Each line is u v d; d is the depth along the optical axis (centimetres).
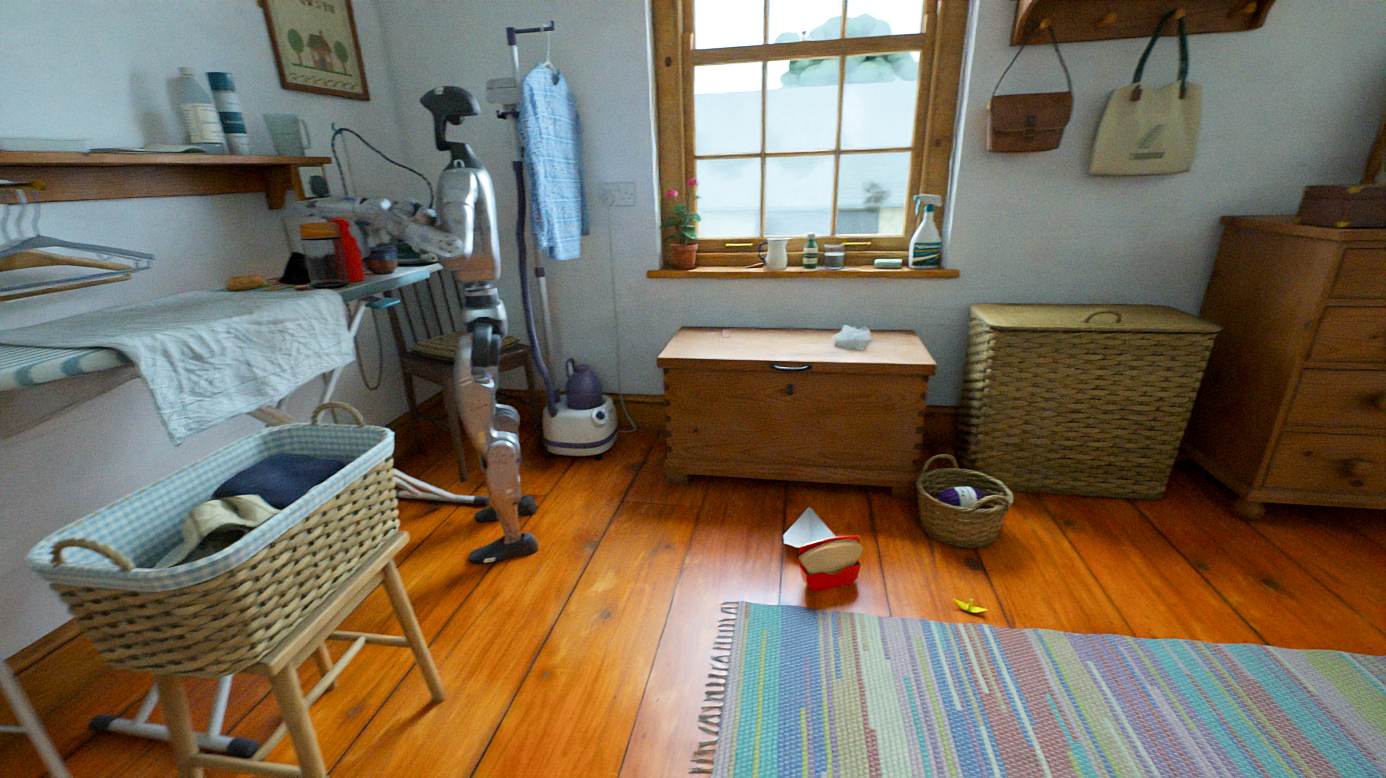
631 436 263.4
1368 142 187.1
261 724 129.3
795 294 237.6
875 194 231.8
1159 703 126.2
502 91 195.2
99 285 141.8
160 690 97.2
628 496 214.8
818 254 238.7
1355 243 156.0
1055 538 182.9
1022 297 222.2
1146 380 186.6
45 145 121.1
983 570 169.7
